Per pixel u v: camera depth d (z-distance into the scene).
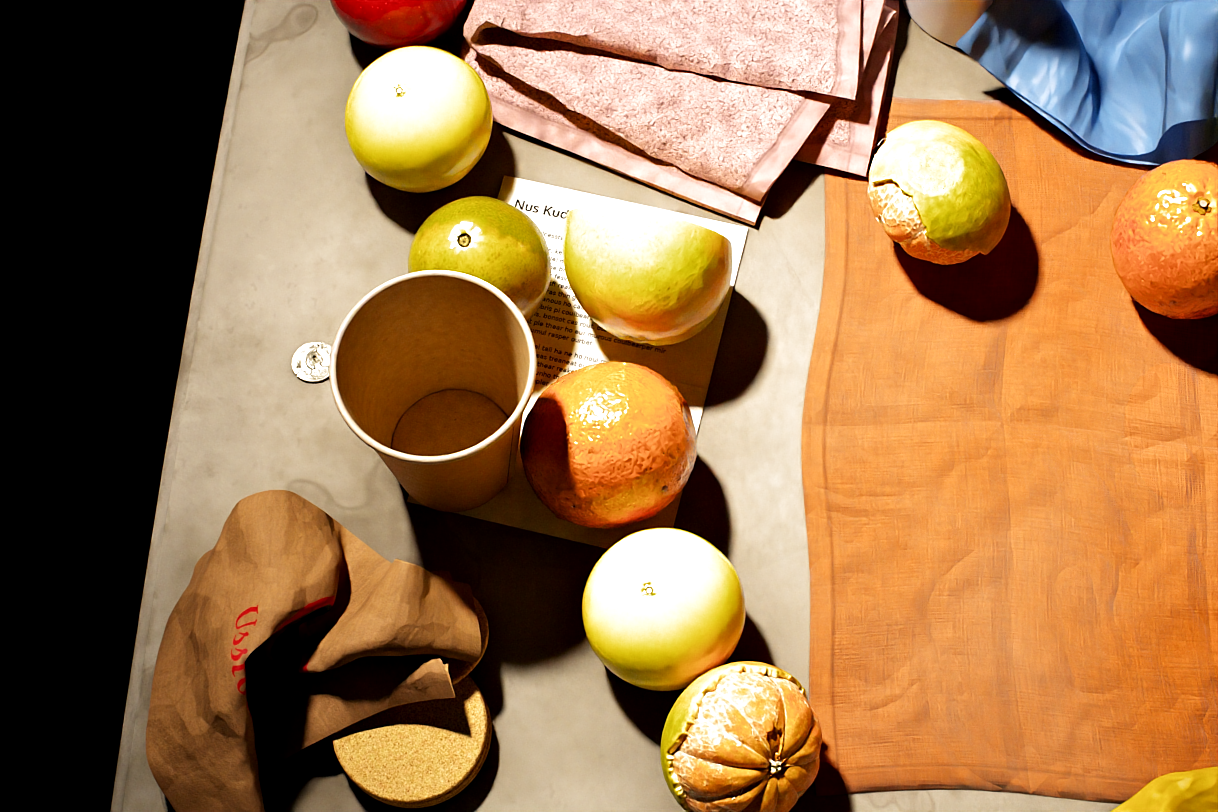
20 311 1.917
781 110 1.066
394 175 1.041
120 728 1.800
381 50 1.112
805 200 1.076
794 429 1.032
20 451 1.892
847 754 0.973
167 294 1.918
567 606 1.002
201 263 1.075
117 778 0.981
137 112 1.694
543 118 1.083
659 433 0.956
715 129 1.067
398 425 1.025
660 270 0.981
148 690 0.990
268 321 1.057
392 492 1.024
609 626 0.942
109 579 1.848
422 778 0.955
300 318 1.057
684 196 1.072
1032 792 0.965
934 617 0.996
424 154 1.030
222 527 1.018
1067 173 1.078
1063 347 1.044
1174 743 0.972
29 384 1.916
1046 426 1.029
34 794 1.779
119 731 1.799
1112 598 0.998
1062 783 0.966
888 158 1.016
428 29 1.071
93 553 1.857
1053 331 1.047
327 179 1.085
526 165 1.085
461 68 1.042
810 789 0.969
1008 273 1.059
